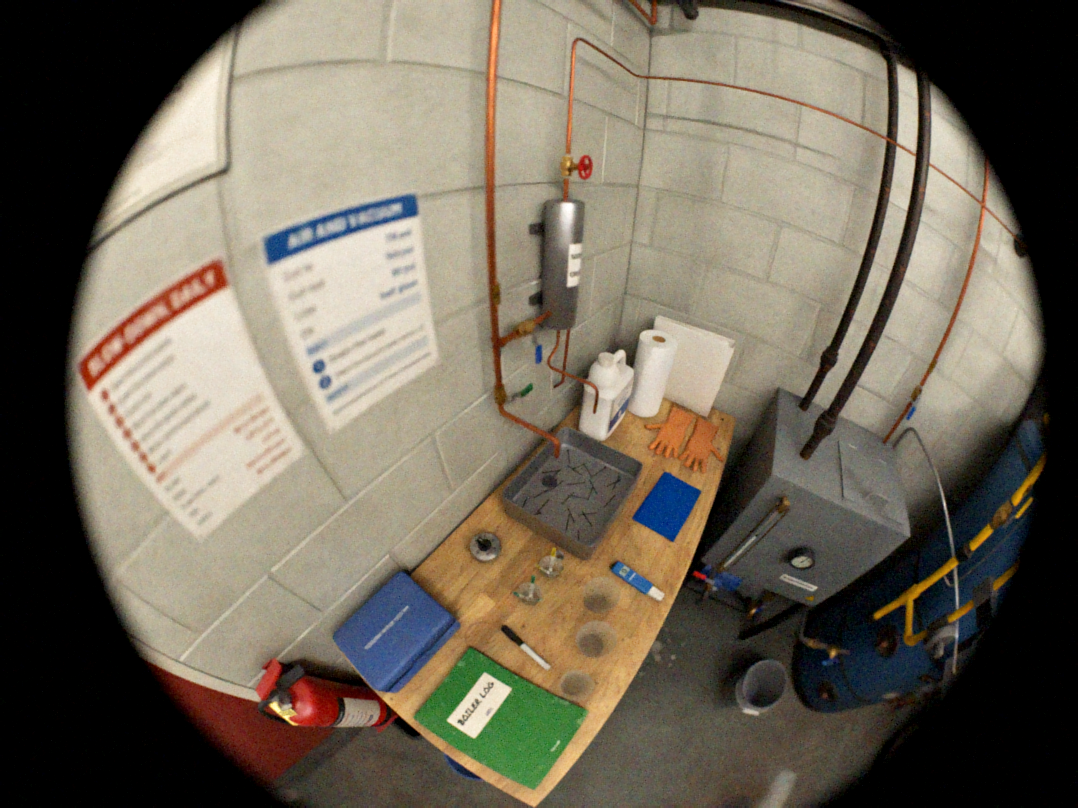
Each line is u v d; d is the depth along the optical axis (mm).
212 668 190
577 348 1017
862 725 514
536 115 460
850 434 803
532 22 314
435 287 473
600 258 911
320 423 378
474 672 492
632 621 607
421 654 464
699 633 1243
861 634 664
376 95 237
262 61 97
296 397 333
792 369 952
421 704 423
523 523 789
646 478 930
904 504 564
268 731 301
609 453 923
